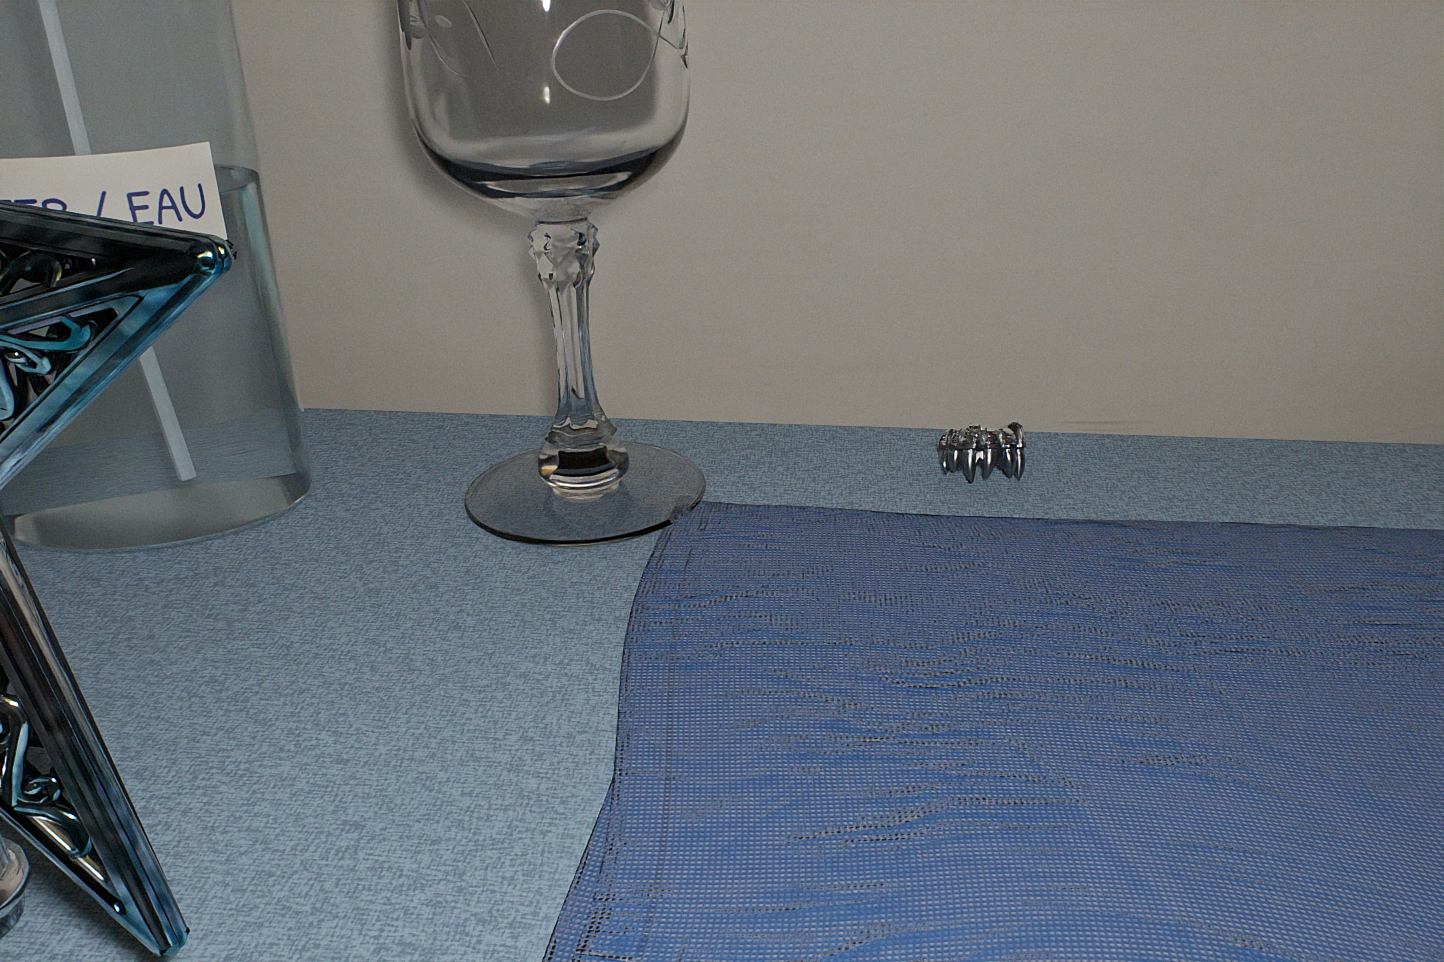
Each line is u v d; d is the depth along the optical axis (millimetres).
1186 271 450
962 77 430
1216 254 447
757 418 493
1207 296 453
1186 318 458
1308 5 410
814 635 313
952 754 272
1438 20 408
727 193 456
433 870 247
